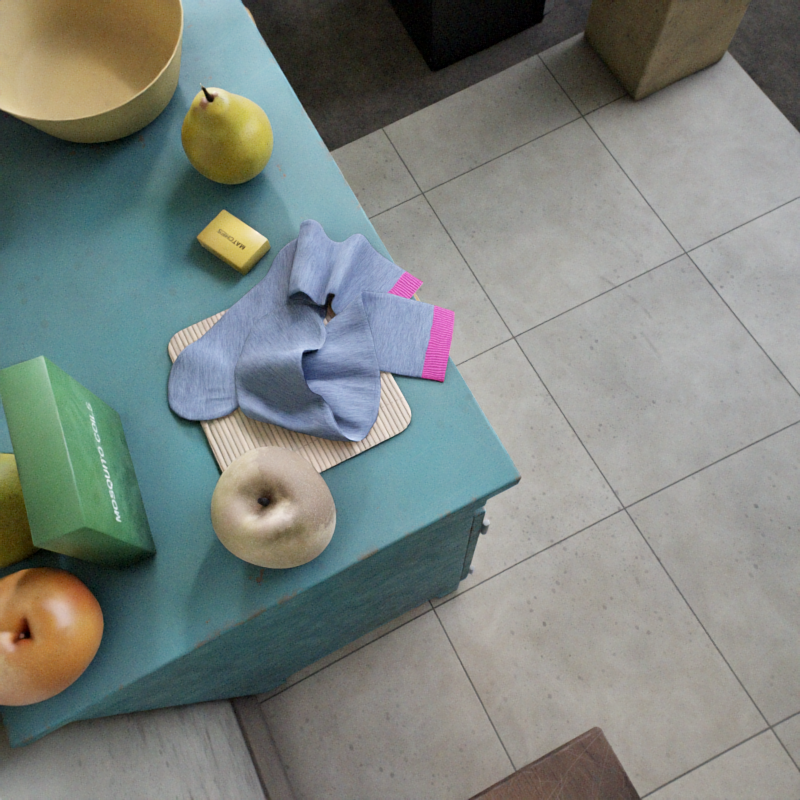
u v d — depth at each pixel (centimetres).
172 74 69.6
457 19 171.0
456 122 176.3
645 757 130.2
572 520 143.8
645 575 139.8
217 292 67.3
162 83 68.4
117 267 68.8
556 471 147.2
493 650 136.9
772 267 159.0
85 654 53.0
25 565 60.1
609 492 145.2
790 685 132.8
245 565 59.0
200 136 65.2
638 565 140.4
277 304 66.0
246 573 58.8
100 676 57.0
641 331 156.0
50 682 51.6
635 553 141.2
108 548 53.8
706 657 134.8
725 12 161.6
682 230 163.2
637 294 158.9
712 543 141.1
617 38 169.8
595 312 158.1
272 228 69.3
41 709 56.5
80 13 76.8
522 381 153.9
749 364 152.3
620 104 175.0
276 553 53.2
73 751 69.6
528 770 90.1
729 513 142.7
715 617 136.8
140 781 79.5
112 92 74.9
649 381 152.3
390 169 173.1
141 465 62.3
